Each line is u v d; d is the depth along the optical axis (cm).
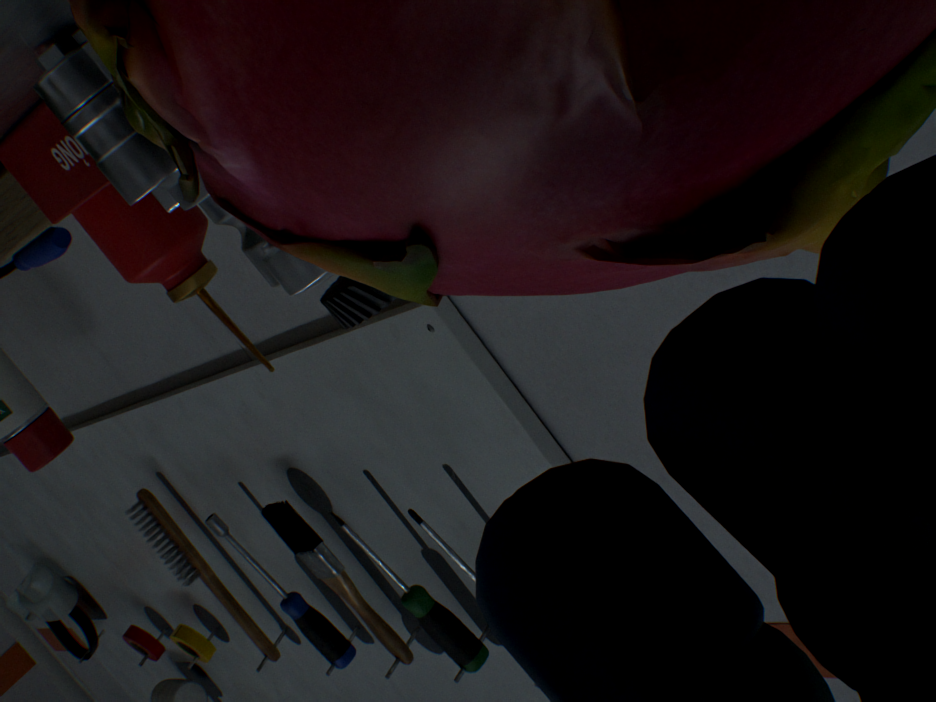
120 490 214.4
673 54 10.5
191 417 180.1
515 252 12.5
